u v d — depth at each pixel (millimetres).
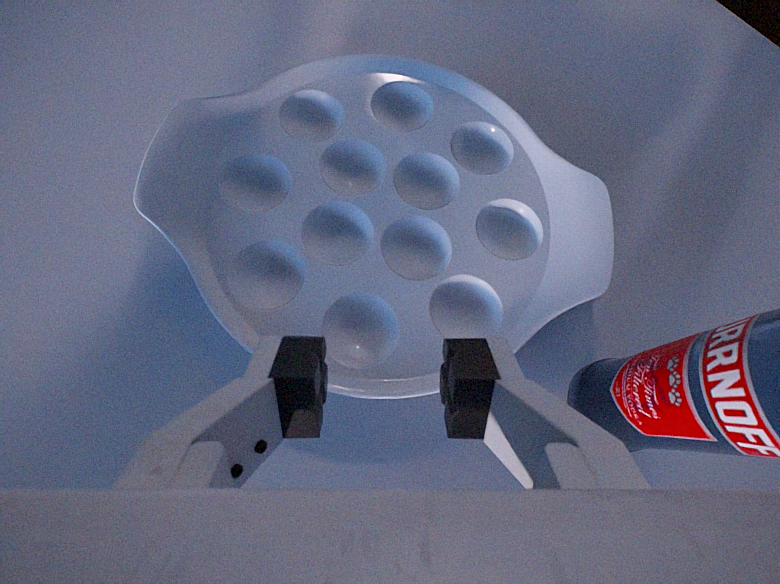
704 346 119
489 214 211
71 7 243
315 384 85
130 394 176
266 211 194
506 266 195
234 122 206
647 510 50
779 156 252
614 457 66
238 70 238
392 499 51
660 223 229
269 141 207
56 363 178
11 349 178
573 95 254
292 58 245
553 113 248
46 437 168
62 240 196
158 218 178
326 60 220
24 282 188
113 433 171
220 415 72
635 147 245
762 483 187
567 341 201
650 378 137
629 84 261
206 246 185
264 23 252
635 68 267
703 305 214
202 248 184
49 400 173
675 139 250
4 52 228
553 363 197
